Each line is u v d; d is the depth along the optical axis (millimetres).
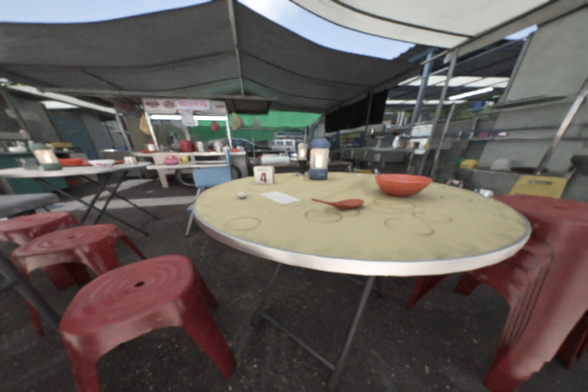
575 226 396
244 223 318
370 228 295
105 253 754
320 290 935
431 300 869
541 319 441
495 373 530
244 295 908
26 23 1871
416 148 2600
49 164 1097
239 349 665
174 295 457
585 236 389
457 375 585
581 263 396
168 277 524
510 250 237
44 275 1064
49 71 2984
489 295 894
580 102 1271
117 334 386
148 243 1411
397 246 241
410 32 2088
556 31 1607
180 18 2182
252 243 251
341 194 505
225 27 2564
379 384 564
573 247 400
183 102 2613
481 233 275
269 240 260
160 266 574
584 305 406
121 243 1414
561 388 551
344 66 2952
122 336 392
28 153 2552
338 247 240
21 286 524
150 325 416
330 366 557
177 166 1320
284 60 3088
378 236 268
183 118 3052
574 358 628
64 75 3156
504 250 230
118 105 2794
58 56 2532
